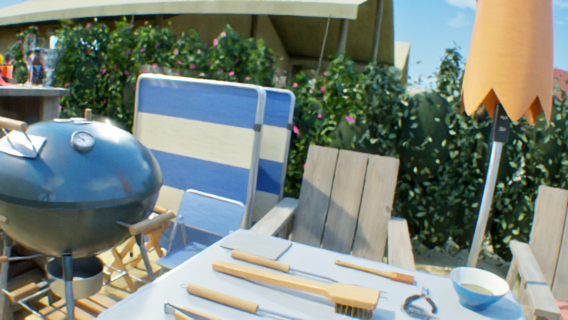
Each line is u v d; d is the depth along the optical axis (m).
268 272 0.800
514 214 2.434
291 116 2.072
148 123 2.046
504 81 0.990
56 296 1.525
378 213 1.854
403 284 0.867
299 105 2.990
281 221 1.647
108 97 3.750
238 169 1.874
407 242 1.549
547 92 0.980
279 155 2.136
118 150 0.978
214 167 1.922
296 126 3.025
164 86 1.975
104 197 0.886
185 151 1.977
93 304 1.367
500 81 1.000
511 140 2.368
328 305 0.743
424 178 2.566
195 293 0.712
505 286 0.755
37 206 0.807
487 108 1.283
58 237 0.858
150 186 1.030
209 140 1.917
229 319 0.653
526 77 0.964
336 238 1.874
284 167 2.122
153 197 1.067
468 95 1.113
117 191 0.916
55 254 0.917
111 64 3.506
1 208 0.816
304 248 1.033
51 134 0.909
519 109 0.973
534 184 2.328
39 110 1.358
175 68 3.361
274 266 0.874
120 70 3.506
